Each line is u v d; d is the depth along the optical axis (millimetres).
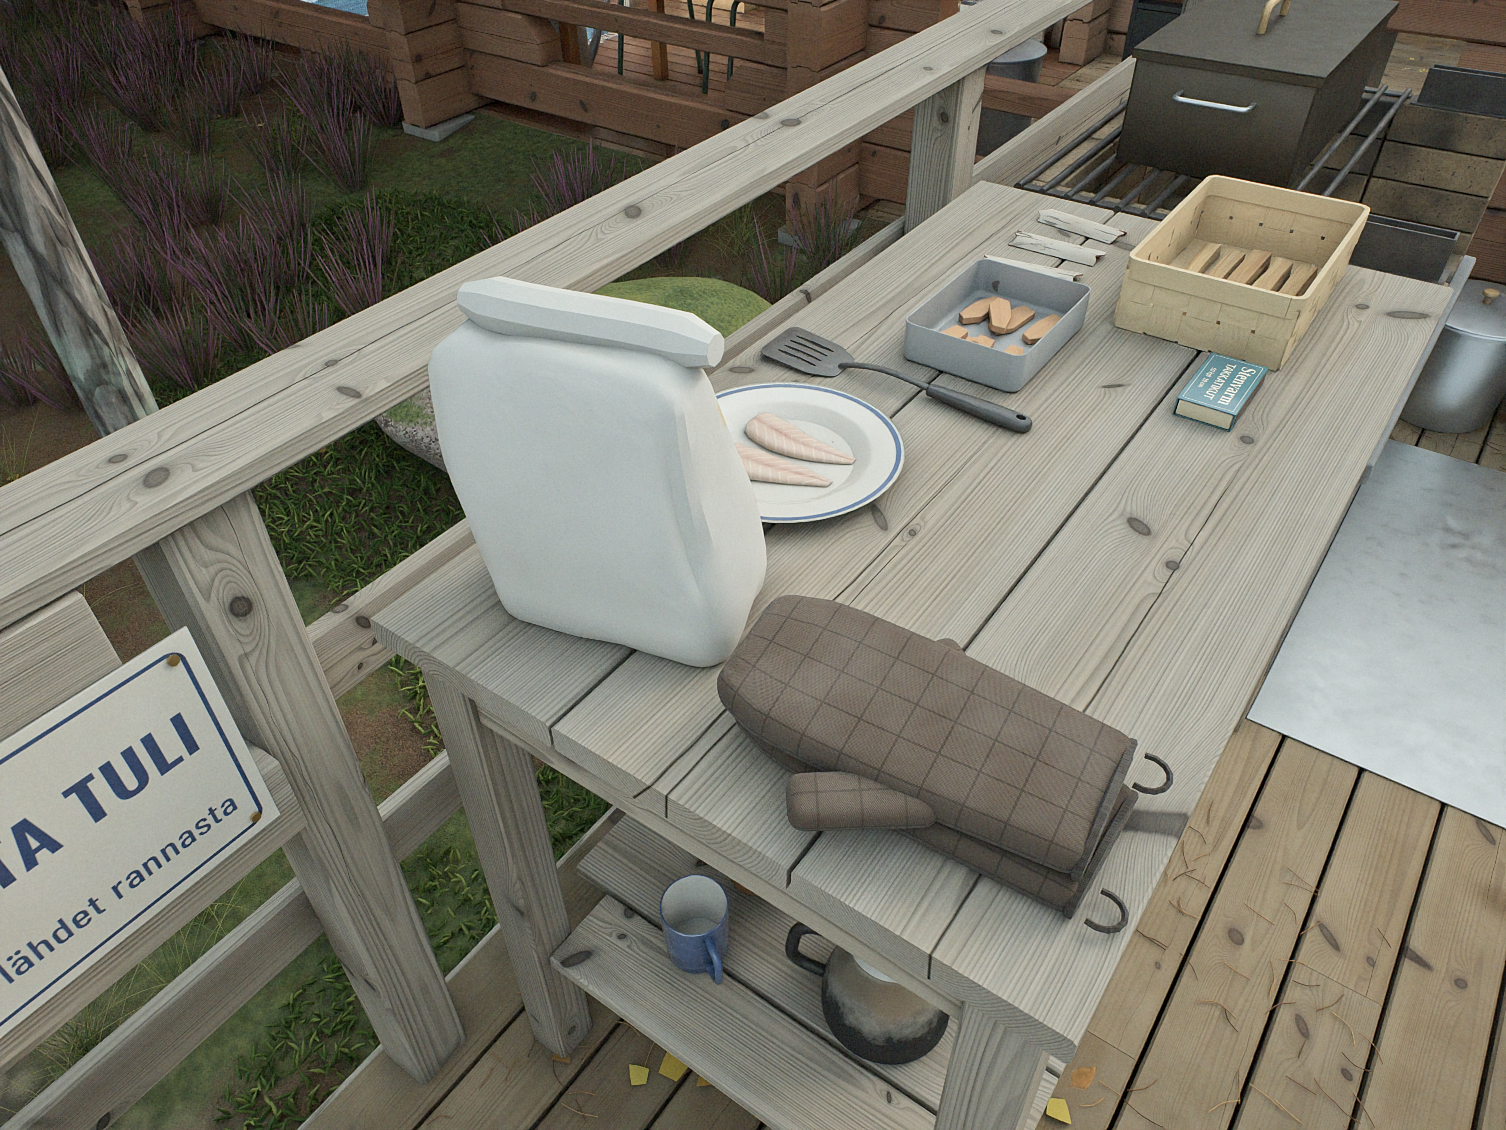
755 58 3441
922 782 735
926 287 1410
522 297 779
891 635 815
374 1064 1461
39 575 734
